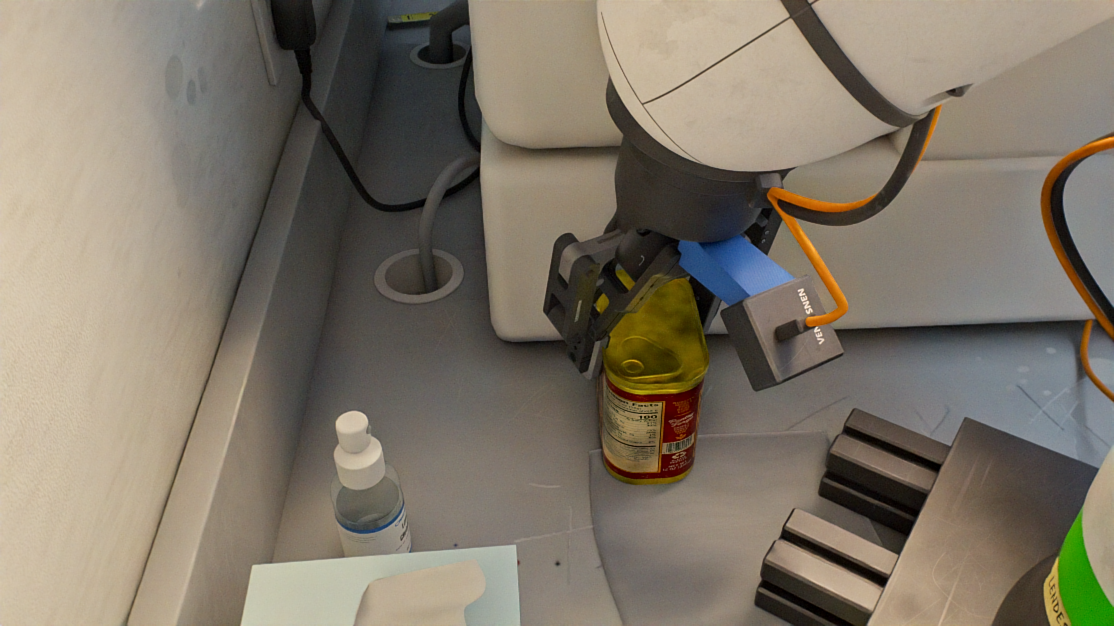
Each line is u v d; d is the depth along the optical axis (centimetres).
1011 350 65.5
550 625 49.9
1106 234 60.3
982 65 23.0
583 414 61.2
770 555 48.1
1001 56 22.8
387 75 96.9
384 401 62.2
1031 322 67.6
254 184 60.1
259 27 61.9
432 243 75.2
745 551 53.2
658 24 23.4
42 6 34.5
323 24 83.0
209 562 42.9
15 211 32.1
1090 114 54.8
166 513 43.0
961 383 63.1
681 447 54.7
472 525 54.7
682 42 23.3
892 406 61.6
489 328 67.5
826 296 62.4
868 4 21.5
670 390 51.6
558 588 51.5
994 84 53.2
